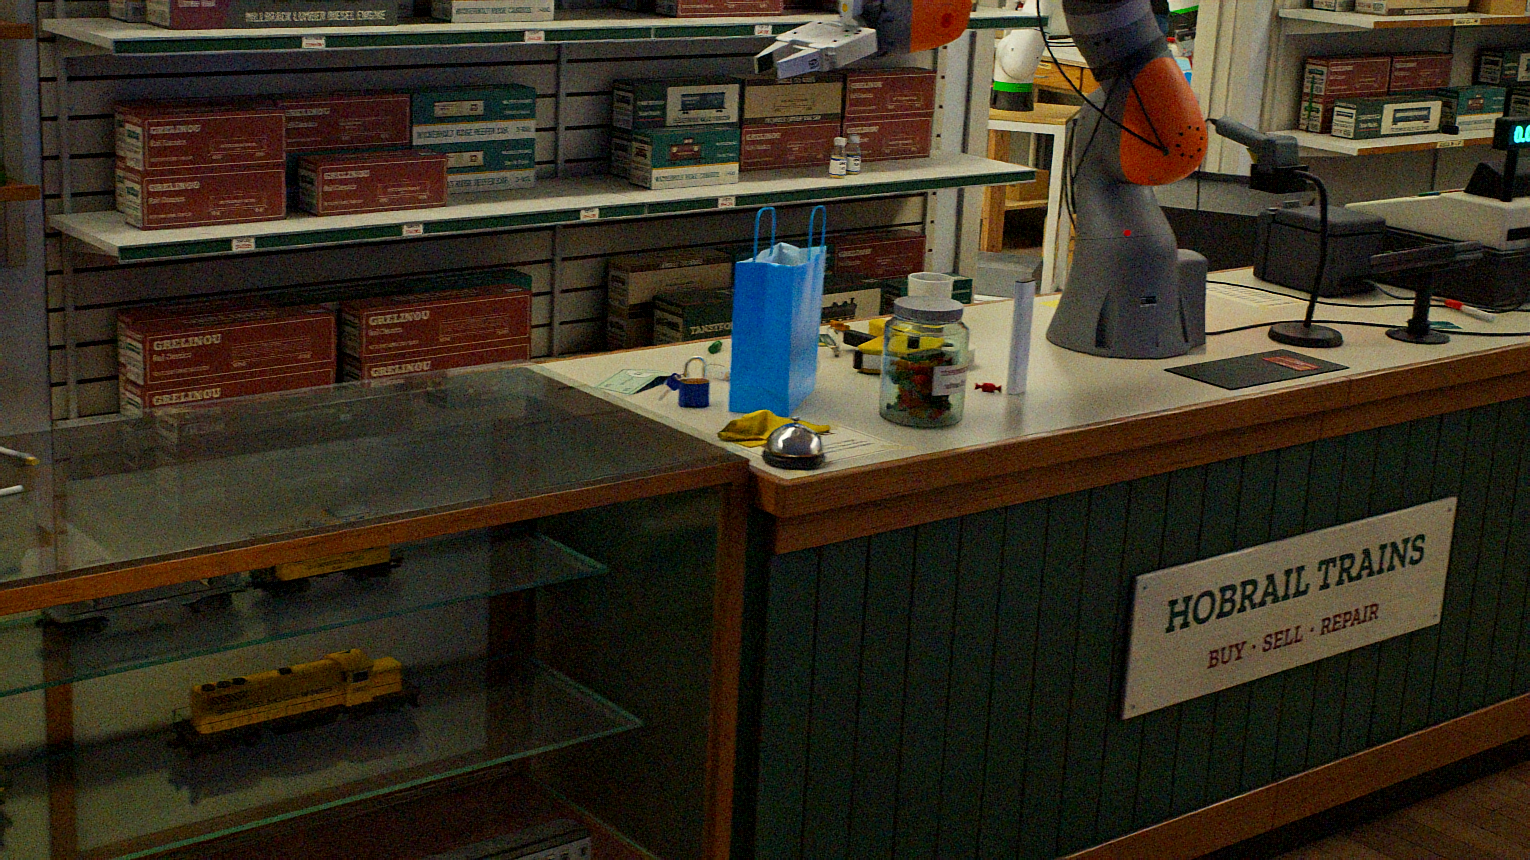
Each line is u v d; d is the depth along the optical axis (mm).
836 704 3138
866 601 3126
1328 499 3759
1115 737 3553
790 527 2983
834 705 3136
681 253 5341
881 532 3095
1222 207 5257
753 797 3091
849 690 3147
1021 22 5430
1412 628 3995
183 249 4204
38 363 4462
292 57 4630
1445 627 4086
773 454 2977
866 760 3204
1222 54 6510
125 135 4284
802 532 2999
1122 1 3519
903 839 3295
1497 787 4341
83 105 4377
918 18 3234
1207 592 3591
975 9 5465
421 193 4633
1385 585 3908
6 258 4356
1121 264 3665
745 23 4902
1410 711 4080
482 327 4807
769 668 3039
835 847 3207
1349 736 3974
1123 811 3613
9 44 4260
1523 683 4309
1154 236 3671
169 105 4374
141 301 4559
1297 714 3856
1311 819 4039
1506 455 4074
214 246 4242
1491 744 4266
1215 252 5098
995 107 7699
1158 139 3561
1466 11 6727
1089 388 3469
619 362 3476
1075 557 3385
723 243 5475
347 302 4664
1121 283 3669
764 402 3217
